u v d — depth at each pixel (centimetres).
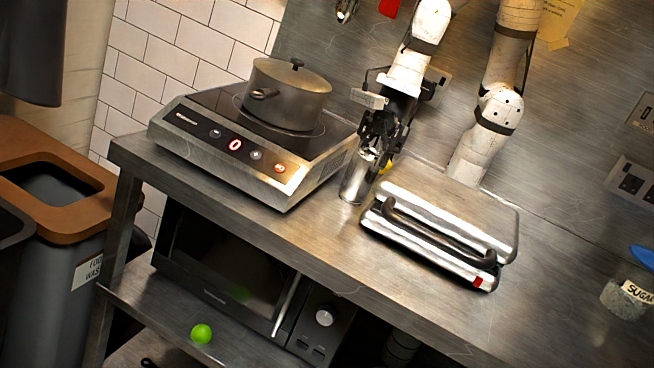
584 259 128.3
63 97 158.9
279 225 92.7
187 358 150.2
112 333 169.0
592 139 120.4
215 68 153.1
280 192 92.8
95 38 159.2
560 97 120.3
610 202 123.1
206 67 154.1
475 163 120.0
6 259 99.5
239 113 106.2
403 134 102.4
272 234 90.1
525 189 129.7
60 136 165.9
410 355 124.2
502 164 130.0
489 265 88.4
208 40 151.1
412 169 108.3
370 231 102.9
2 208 104.2
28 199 111.0
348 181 108.7
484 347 82.5
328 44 137.5
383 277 90.0
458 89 128.5
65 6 119.5
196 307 120.7
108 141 177.6
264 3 141.2
